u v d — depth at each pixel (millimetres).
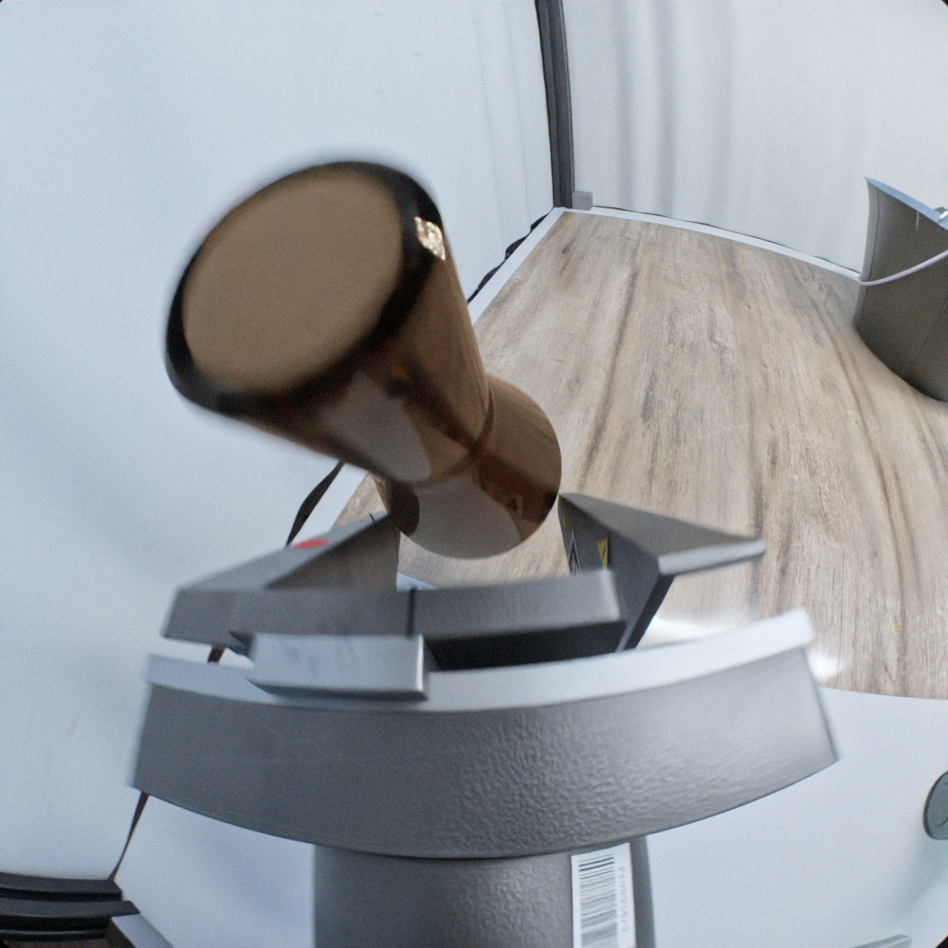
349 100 247
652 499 315
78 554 164
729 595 255
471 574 296
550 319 490
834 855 114
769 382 385
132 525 195
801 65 332
